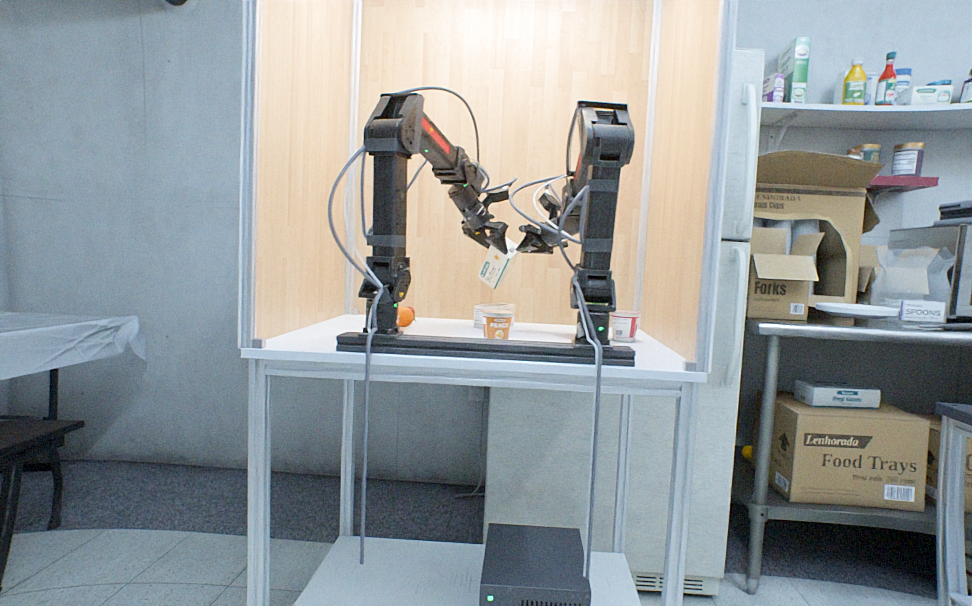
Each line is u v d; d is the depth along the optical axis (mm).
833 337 1747
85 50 2610
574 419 1783
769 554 2149
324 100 1416
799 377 2545
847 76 2209
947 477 1580
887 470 1879
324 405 2674
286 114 1201
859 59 2192
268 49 1102
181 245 2654
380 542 1654
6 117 2651
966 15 2404
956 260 2026
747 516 2469
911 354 2511
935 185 2263
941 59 2418
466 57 1609
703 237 1029
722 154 1003
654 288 1480
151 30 2587
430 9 1602
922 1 2406
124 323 2250
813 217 2069
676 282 1270
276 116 1154
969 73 2216
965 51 2413
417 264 1657
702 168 1123
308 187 1342
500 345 1053
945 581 1607
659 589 1838
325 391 2669
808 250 1894
